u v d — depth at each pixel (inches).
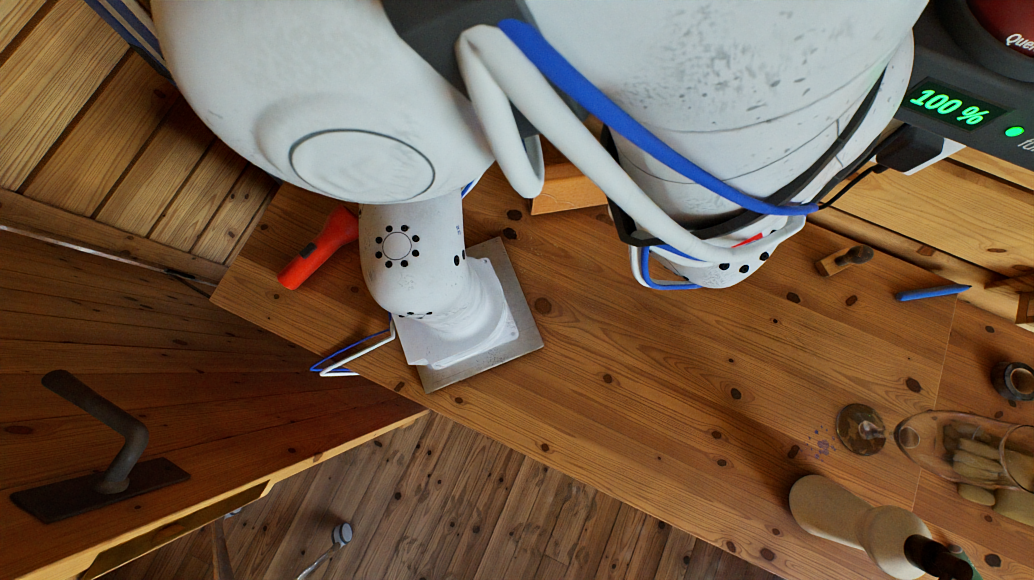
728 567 48.27
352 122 2.71
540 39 2.05
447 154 3.32
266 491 19.42
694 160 4.01
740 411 19.94
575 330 20.84
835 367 20.42
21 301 21.54
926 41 8.92
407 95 2.69
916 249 21.41
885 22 2.44
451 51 2.15
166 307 33.68
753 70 2.62
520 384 20.22
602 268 21.59
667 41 2.43
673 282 10.39
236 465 17.95
